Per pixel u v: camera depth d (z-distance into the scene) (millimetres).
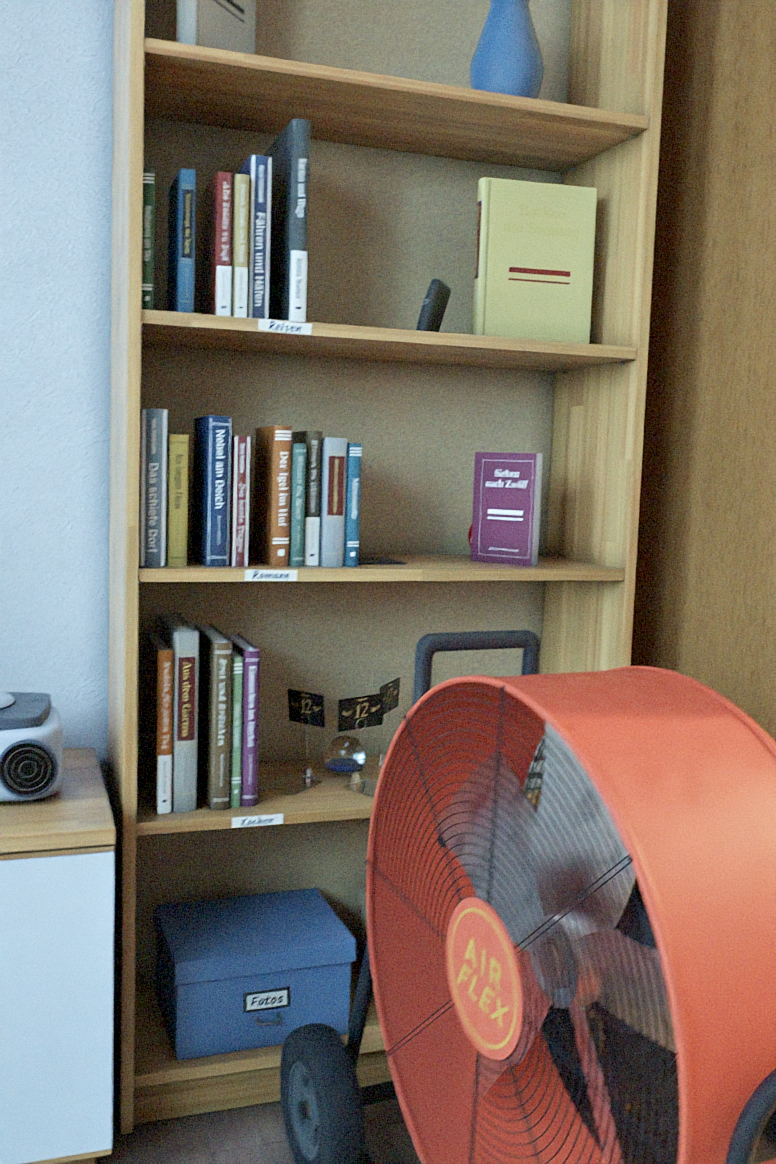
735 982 899
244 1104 1616
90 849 1362
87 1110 1396
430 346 1599
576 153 1785
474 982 1166
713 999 887
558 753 1179
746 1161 854
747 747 1061
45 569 1711
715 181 1711
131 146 1404
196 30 1468
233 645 1652
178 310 1491
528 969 1297
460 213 1852
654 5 1631
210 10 1495
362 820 1911
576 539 1862
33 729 1442
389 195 1808
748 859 958
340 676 1869
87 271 1685
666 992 1036
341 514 1586
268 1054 1608
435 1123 1257
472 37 1826
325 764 1832
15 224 1644
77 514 1718
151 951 1812
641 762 1002
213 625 1706
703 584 1742
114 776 1629
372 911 1423
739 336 1654
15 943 1344
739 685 1655
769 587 1588
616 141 1713
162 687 1527
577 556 1859
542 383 1935
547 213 1716
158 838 1796
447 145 1764
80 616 1736
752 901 936
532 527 1705
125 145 1452
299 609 1833
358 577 1570
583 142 1724
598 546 1791
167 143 1685
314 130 1708
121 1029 1523
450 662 1934
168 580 1482
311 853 1886
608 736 1026
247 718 1578
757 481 1614
